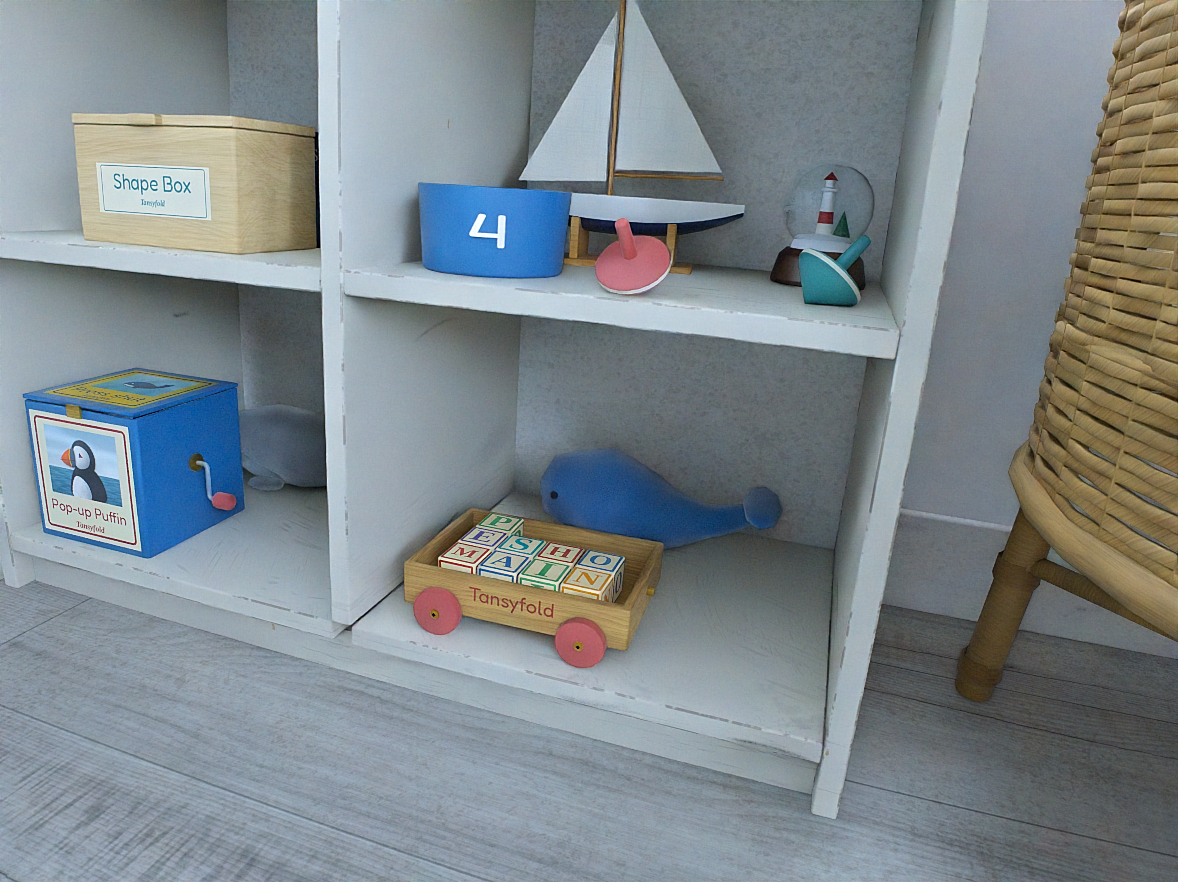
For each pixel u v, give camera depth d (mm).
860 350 462
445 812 531
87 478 713
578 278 599
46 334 754
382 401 634
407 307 649
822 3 716
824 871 502
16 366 729
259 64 908
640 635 654
